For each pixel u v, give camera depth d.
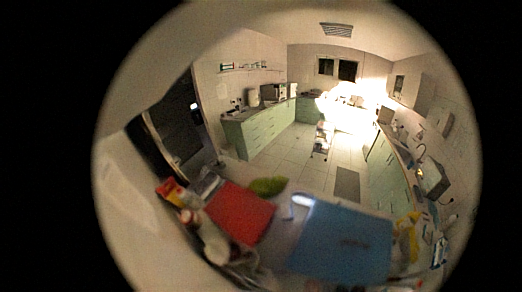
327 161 2.144
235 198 0.449
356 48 1.416
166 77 0.081
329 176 1.865
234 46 1.030
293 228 0.472
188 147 2.135
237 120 1.467
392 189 0.911
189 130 2.011
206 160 2.192
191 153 2.274
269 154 2.295
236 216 0.390
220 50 0.889
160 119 1.159
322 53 2.010
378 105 1.778
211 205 0.413
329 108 2.767
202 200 0.551
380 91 1.991
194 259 0.198
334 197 0.587
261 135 2.122
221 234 0.425
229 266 0.318
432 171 0.394
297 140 2.690
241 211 0.407
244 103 2.014
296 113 3.344
